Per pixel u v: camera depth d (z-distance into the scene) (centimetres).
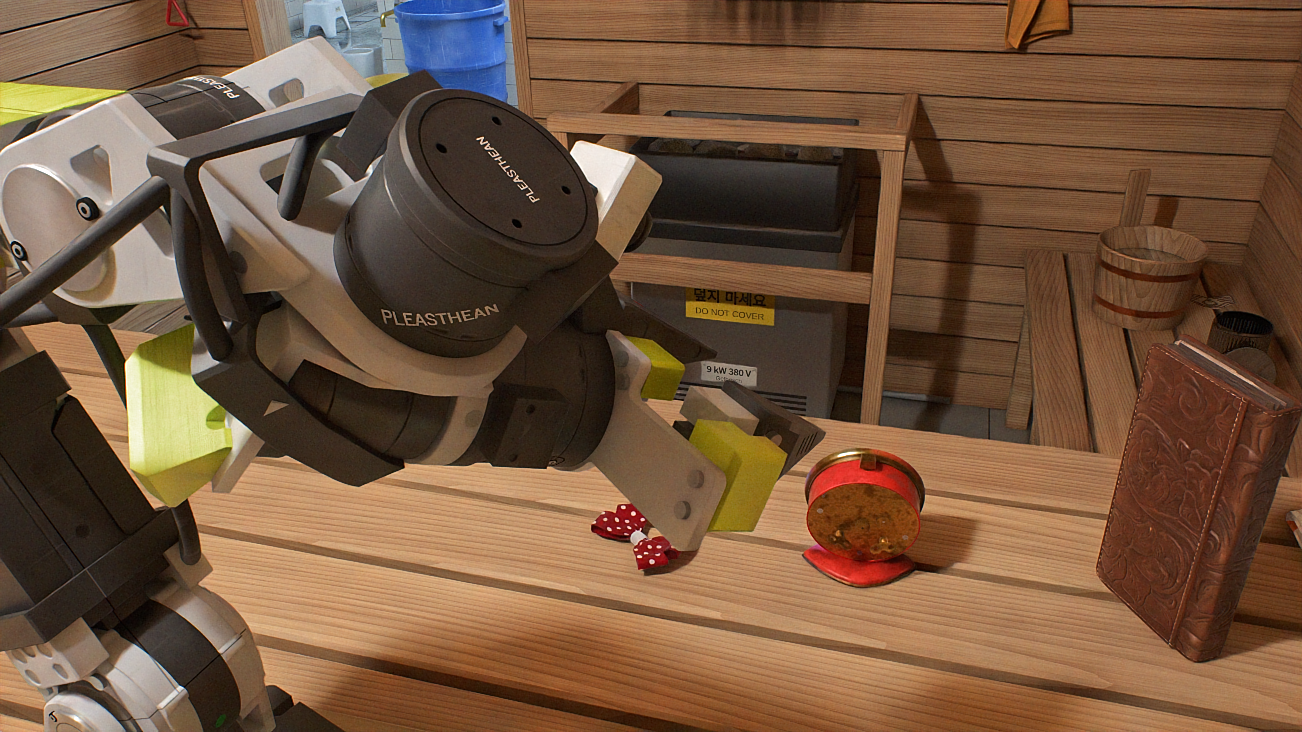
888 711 62.4
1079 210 231.1
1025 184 231.7
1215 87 211.3
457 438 31.0
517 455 31.5
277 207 26.5
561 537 78.1
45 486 42.1
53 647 40.8
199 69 279.6
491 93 460.8
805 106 237.5
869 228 247.3
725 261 209.0
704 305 226.0
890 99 231.3
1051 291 217.2
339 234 26.7
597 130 200.0
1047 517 78.4
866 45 227.0
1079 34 213.8
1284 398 57.2
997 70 221.8
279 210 26.5
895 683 64.3
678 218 218.4
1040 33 214.2
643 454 32.7
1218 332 178.3
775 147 211.3
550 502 82.5
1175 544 64.1
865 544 72.6
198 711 44.0
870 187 242.3
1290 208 198.9
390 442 30.2
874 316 202.7
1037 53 219.2
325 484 85.2
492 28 448.3
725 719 62.2
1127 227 207.9
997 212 236.6
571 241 25.6
